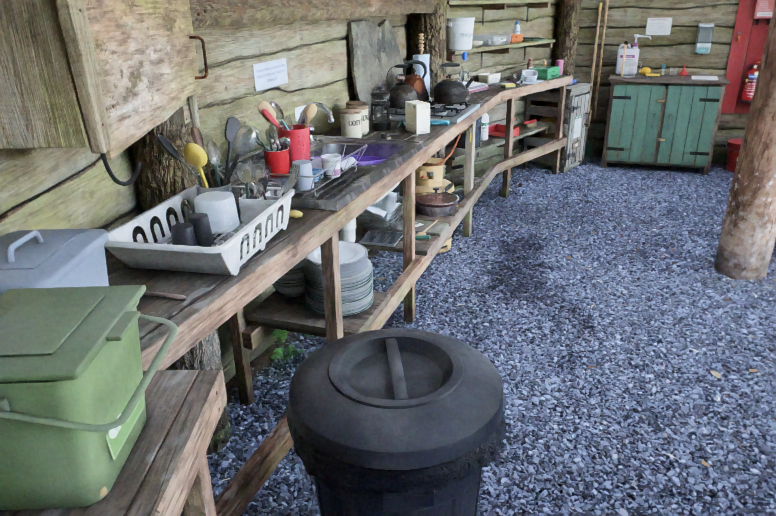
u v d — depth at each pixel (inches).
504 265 152.06
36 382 28.32
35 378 28.11
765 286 135.74
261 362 110.89
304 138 90.89
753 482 81.35
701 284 138.60
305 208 79.54
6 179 51.03
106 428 28.85
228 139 71.43
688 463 84.92
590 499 79.43
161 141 70.38
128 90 51.22
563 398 99.30
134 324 36.07
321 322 92.20
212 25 76.20
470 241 166.57
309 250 71.78
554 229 172.65
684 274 143.43
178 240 59.53
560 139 219.95
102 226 68.29
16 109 44.14
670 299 131.30
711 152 219.37
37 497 31.77
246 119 99.63
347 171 94.68
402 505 49.25
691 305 128.98
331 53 126.02
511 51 214.77
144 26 54.81
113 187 70.70
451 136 129.36
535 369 107.09
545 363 110.57
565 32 229.41
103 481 32.45
